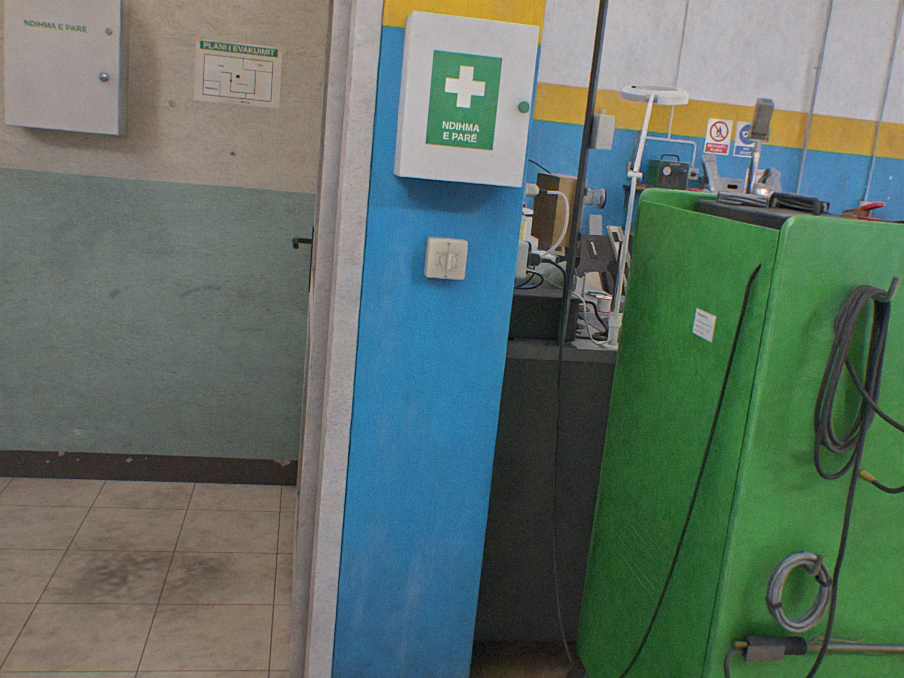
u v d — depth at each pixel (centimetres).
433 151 167.7
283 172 325.0
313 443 215.3
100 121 297.1
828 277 146.4
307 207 329.2
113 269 323.1
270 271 332.3
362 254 180.7
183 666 230.4
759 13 659.4
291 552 297.5
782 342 147.8
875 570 161.0
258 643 243.8
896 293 149.1
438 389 190.0
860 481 156.2
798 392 150.3
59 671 223.3
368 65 172.7
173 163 318.2
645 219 202.6
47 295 321.4
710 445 161.4
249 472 348.4
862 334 149.8
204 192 322.2
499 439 227.2
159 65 310.3
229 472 347.1
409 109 165.3
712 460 163.7
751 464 152.0
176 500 328.4
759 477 152.8
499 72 166.3
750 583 157.3
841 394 151.7
